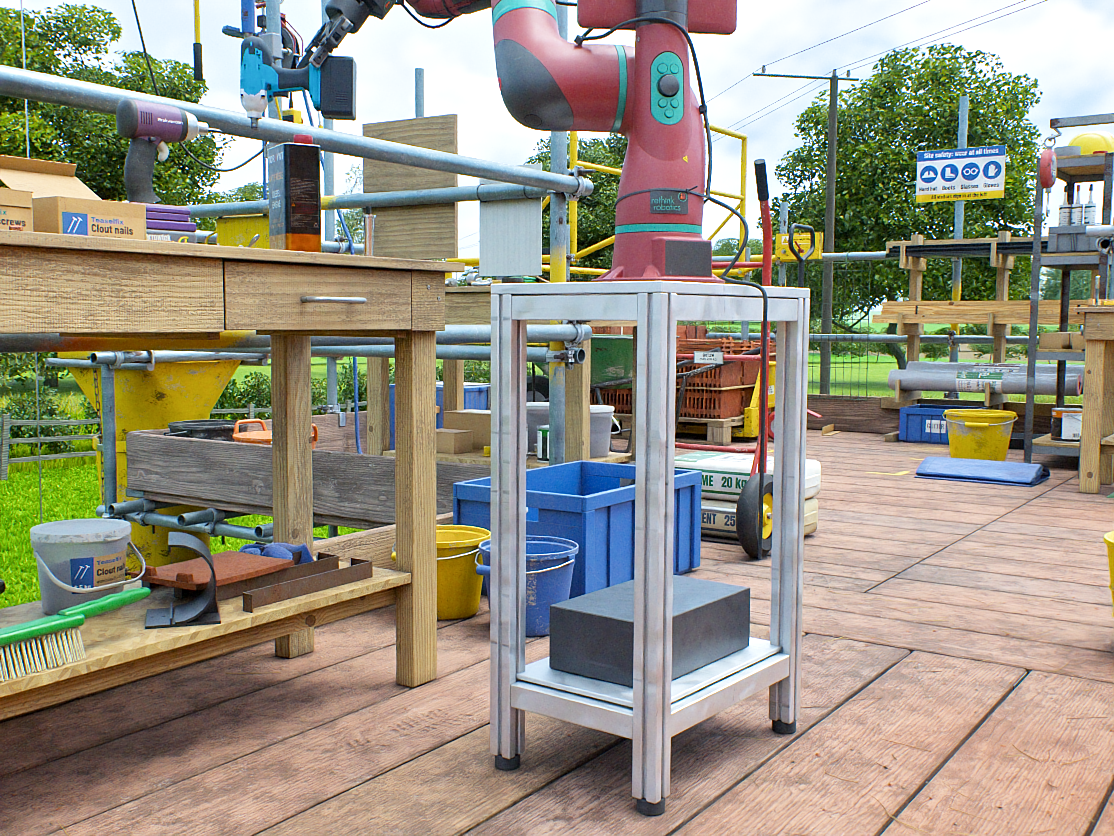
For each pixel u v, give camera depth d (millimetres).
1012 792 1753
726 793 1735
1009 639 2591
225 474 4419
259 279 1817
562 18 3409
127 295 1625
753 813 1667
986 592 3033
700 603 1848
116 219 1832
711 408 6551
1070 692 2227
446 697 2161
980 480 5103
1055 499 4625
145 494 4727
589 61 1824
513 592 1790
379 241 3986
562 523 2801
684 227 1787
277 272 1847
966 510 4340
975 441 5484
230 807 1679
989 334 6416
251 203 4254
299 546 2249
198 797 1714
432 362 2209
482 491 2914
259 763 1843
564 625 1814
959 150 6917
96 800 1705
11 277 1485
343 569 2094
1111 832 1624
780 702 1988
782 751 1906
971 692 2219
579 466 3431
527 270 3655
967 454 5517
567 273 5824
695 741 1946
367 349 3986
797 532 1956
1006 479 5036
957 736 1984
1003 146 6781
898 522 4073
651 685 1635
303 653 2430
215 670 2324
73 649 1630
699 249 1798
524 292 1727
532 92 1815
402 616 2218
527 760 1859
